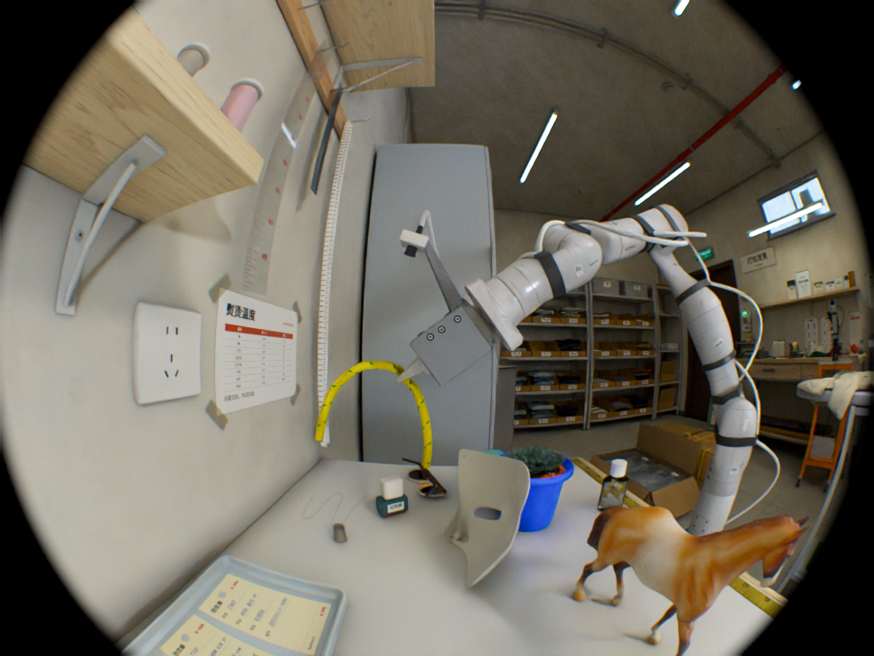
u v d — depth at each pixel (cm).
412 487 45.8
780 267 116.6
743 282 181.9
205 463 21.7
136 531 9.2
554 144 215.1
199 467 20.6
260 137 27.9
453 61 131.9
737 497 78.6
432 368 31.3
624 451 174.7
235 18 10.8
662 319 352.4
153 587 7.3
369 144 85.5
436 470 53.7
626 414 304.9
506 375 218.7
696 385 275.1
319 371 49.7
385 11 30.3
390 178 91.8
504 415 216.6
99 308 10.0
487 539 26.6
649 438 159.8
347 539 28.7
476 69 138.3
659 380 311.1
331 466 52.2
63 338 6.2
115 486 9.0
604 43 81.2
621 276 359.1
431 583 21.7
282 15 18.1
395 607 17.7
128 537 7.9
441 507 38.9
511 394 222.4
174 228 17.6
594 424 325.7
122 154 5.6
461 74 144.6
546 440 282.1
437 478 49.9
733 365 32.1
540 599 17.5
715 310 33.0
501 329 30.0
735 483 24.0
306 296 50.7
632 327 310.5
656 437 152.0
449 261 89.7
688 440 118.3
